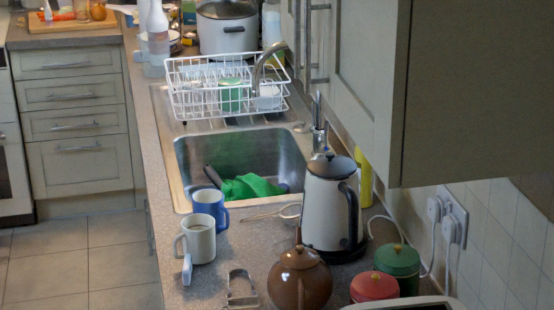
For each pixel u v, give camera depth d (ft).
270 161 8.799
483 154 3.802
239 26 10.163
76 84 11.790
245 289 6.103
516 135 3.796
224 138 8.587
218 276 6.255
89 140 12.194
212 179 8.269
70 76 11.750
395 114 3.615
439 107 3.644
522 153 3.846
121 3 12.823
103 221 12.787
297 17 4.643
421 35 3.475
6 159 11.909
